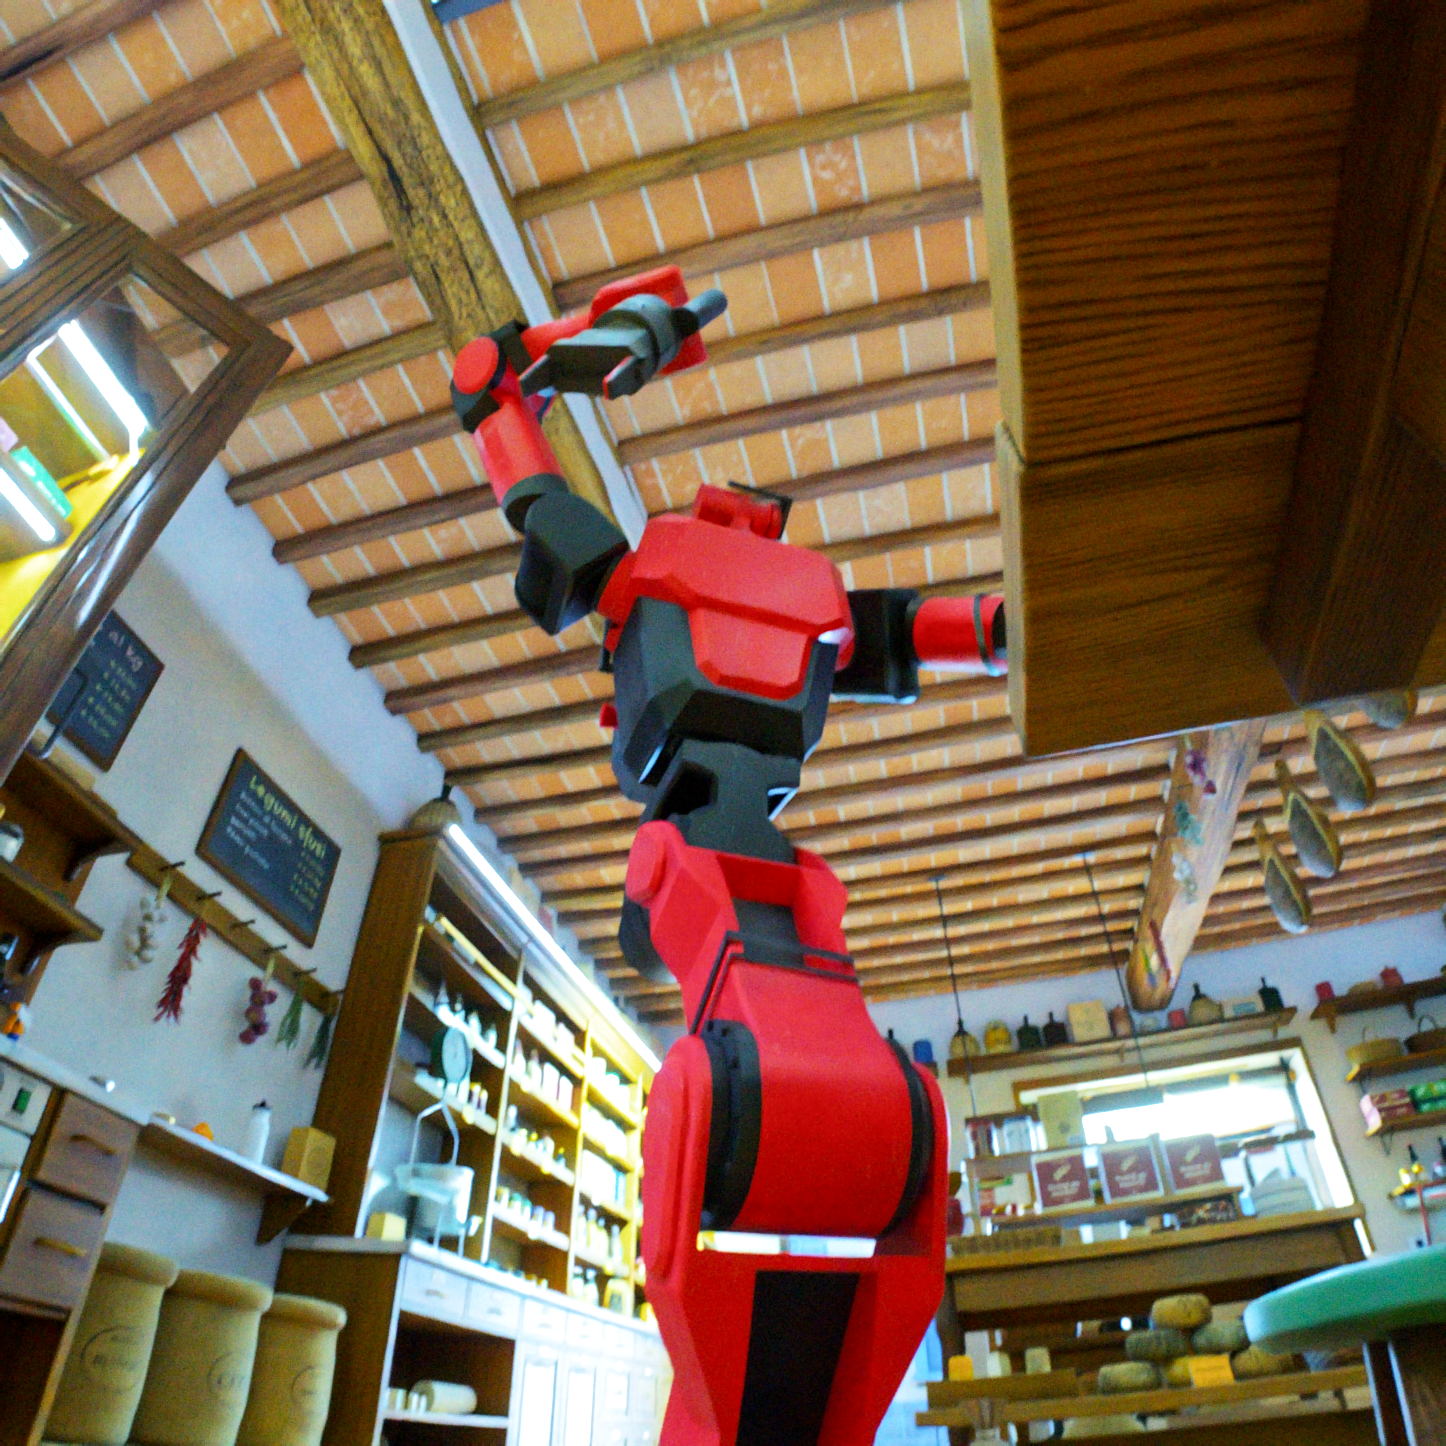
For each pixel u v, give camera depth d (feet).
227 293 8.597
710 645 3.123
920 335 8.971
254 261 8.355
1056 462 1.151
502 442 3.626
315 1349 7.149
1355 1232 5.926
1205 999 18.114
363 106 6.303
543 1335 10.746
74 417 6.431
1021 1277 6.546
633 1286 16.961
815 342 8.866
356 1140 9.395
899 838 15.811
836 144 7.571
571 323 3.563
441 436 9.715
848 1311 1.761
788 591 3.337
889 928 17.998
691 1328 1.572
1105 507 1.190
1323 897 17.387
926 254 8.324
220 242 8.181
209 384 5.322
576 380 3.036
